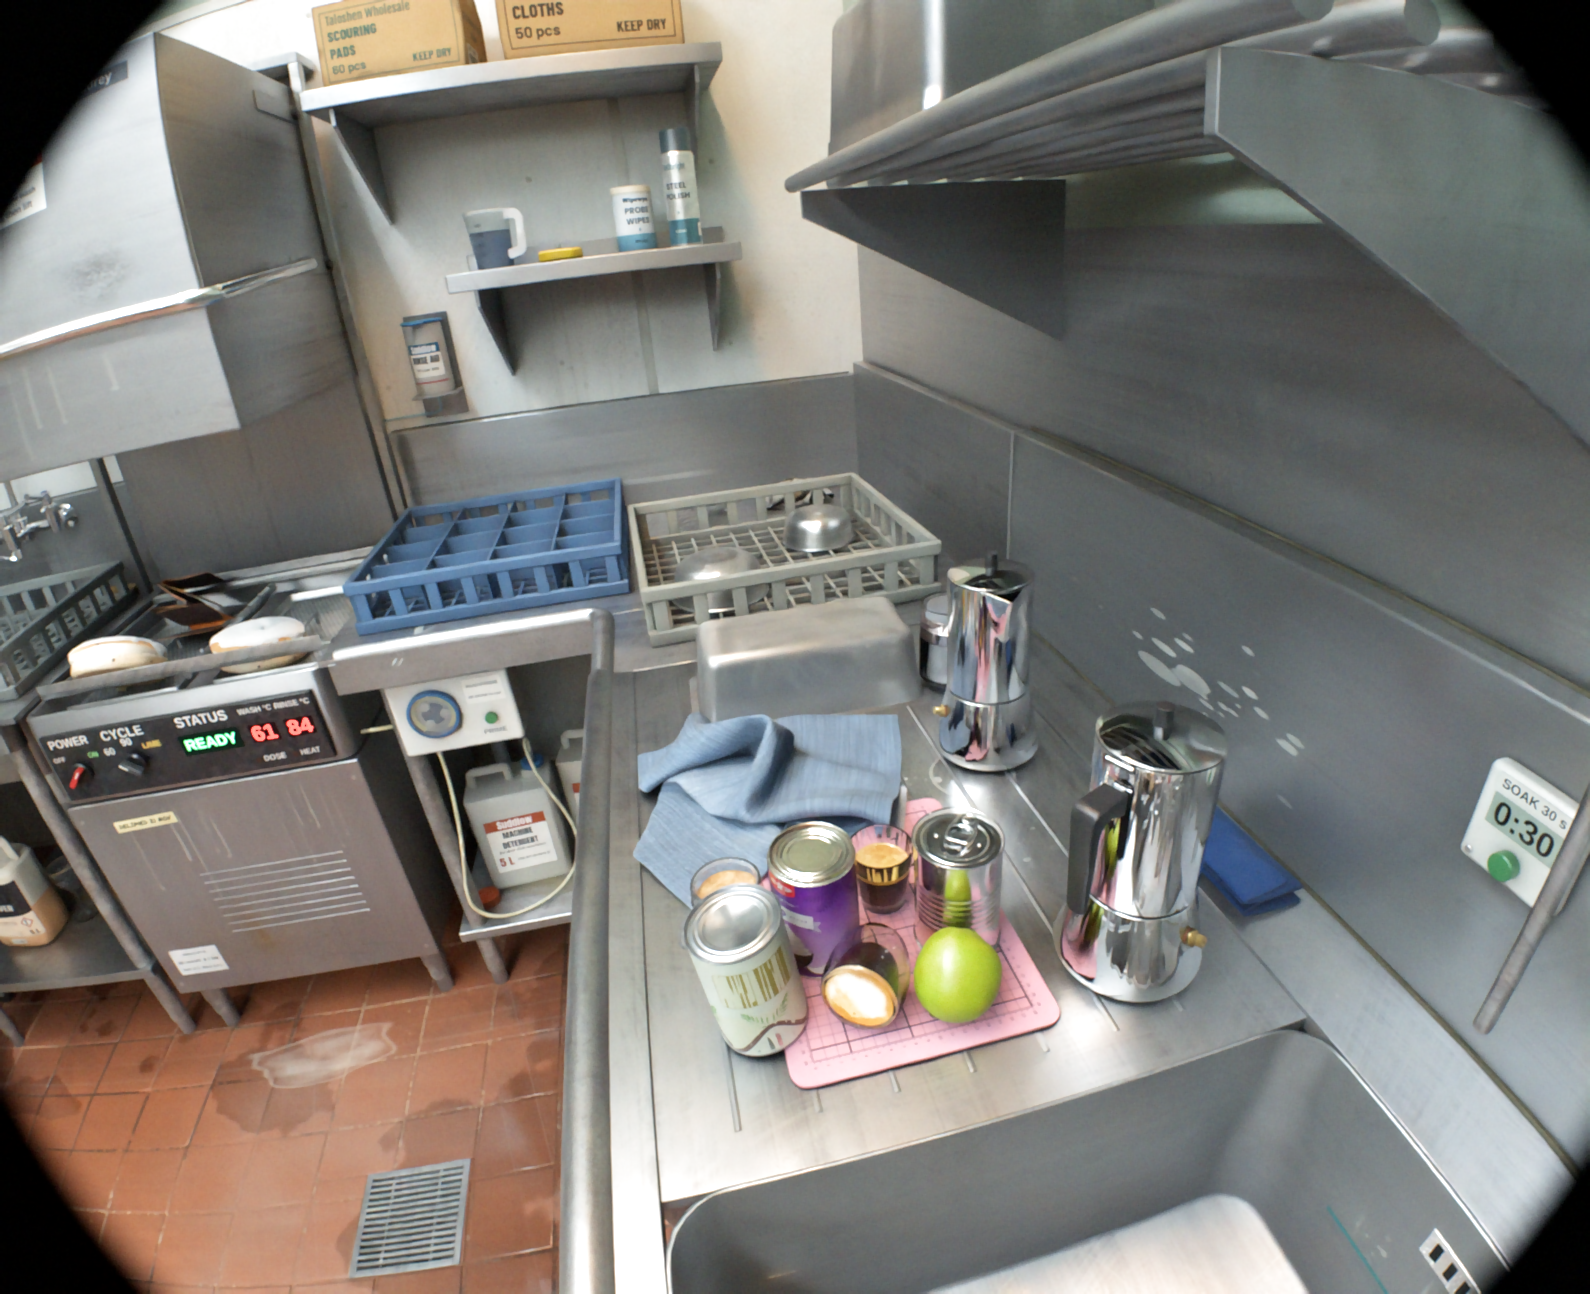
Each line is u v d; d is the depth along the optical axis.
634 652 1.262
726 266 1.834
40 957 1.562
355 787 1.455
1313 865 0.696
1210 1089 0.597
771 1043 0.600
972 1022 0.618
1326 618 0.640
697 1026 0.641
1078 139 0.592
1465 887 0.534
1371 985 0.604
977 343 1.311
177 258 1.009
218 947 1.543
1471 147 0.285
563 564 1.565
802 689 1.033
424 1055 1.606
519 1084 1.539
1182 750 0.538
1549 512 0.462
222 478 1.715
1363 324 0.582
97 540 1.740
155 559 1.752
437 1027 1.672
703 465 1.999
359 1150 1.412
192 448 1.671
